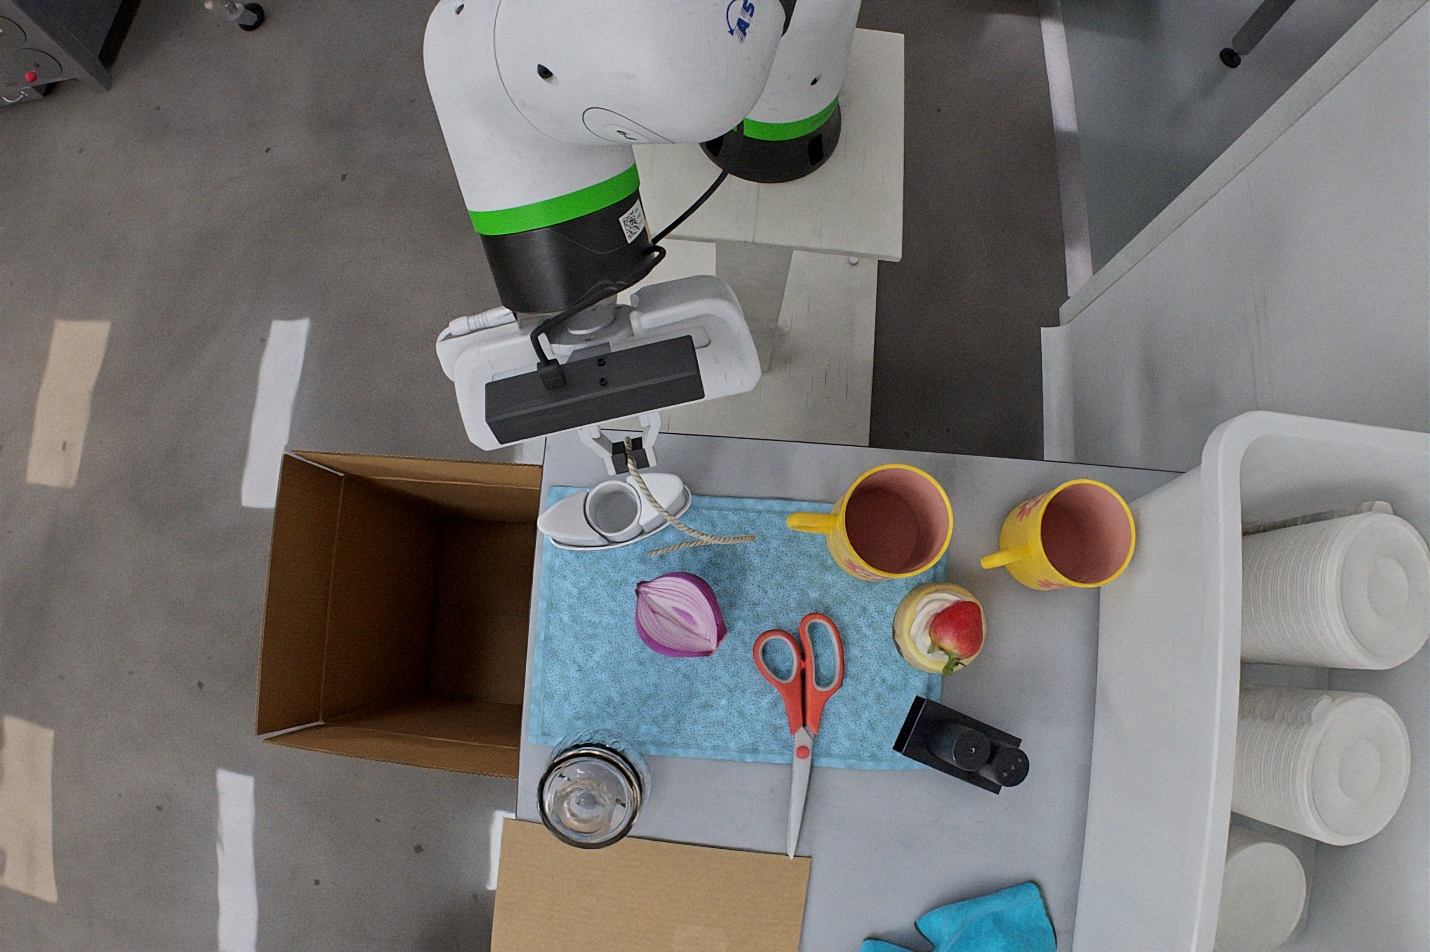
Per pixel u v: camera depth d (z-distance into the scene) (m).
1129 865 0.566
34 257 1.611
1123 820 0.591
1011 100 1.650
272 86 1.667
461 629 1.474
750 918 0.661
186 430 1.541
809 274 1.570
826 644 0.696
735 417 1.528
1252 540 0.611
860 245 0.794
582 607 0.701
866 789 0.681
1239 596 0.456
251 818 1.423
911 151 1.627
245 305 1.581
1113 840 0.604
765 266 1.071
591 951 0.656
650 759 0.685
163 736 1.445
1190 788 0.490
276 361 1.562
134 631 1.477
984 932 0.648
